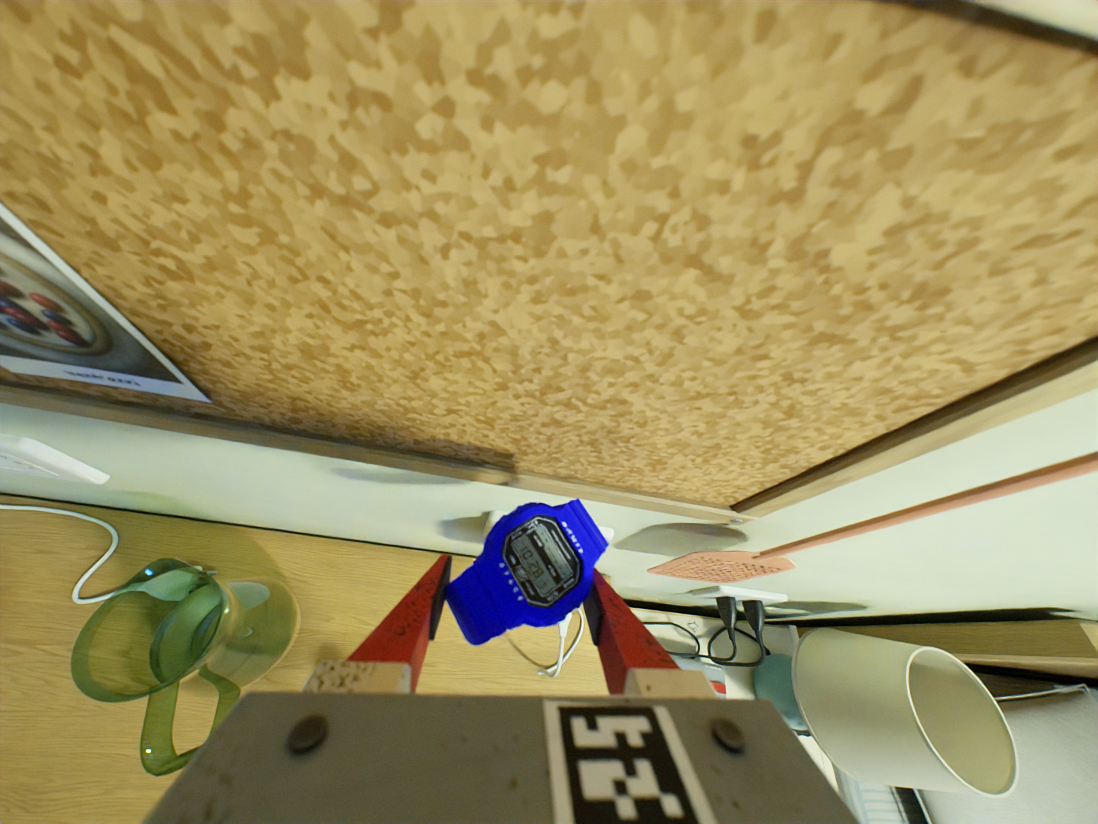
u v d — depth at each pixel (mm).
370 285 109
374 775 62
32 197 94
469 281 105
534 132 73
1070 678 1057
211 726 352
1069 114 64
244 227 96
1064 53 58
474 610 131
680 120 69
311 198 88
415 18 61
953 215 79
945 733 505
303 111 73
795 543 246
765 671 658
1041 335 104
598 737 72
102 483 324
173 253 105
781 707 620
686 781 66
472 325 119
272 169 83
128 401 183
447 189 84
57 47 68
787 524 286
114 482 343
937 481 206
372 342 130
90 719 337
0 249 108
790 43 60
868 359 117
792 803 65
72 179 89
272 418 185
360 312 118
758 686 661
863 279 94
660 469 198
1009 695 826
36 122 79
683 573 352
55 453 282
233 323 128
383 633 107
